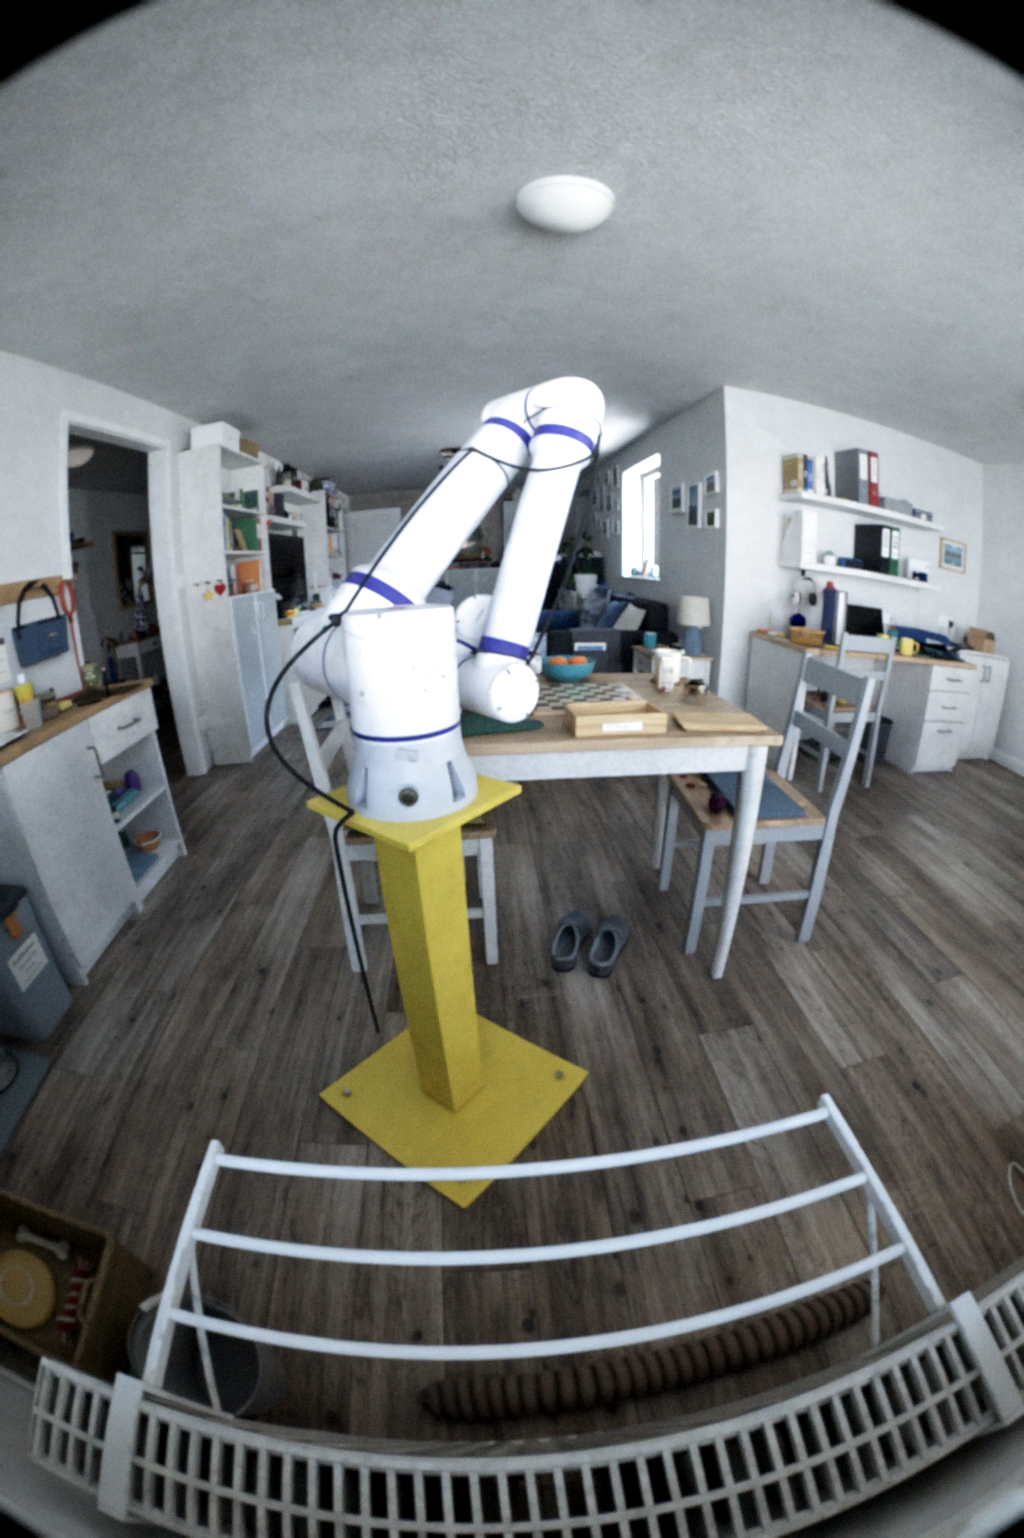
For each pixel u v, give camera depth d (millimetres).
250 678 3208
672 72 308
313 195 758
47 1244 567
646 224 993
